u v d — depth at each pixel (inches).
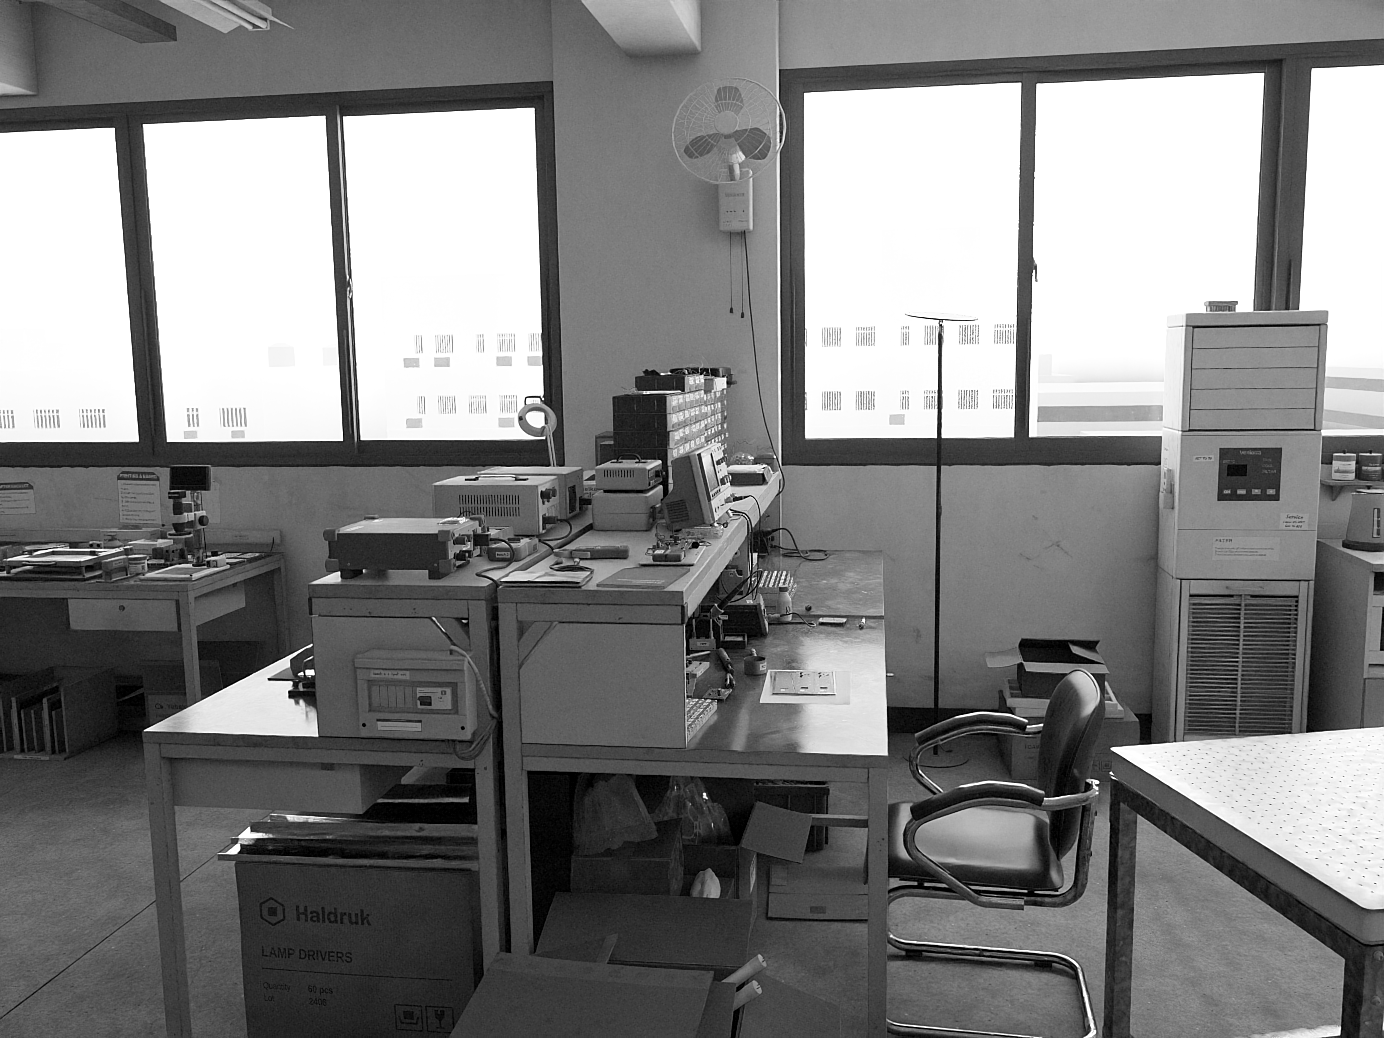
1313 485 175.00
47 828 166.03
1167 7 181.06
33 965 128.14
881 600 154.09
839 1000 118.69
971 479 194.83
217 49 203.52
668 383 151.79
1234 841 81.90
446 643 100.21
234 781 106.59
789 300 195.29
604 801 127.25
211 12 161.55
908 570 198.34
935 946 126.65
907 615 199.38
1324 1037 103.31
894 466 196.36
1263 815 83.48
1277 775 91.21
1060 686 118.57
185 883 147.76
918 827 106.24
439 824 113.17
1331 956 125.73
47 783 183.92
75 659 223.33
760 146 175.50
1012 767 178.68
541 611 98.53
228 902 142.37
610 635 98.02
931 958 126.63
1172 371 181.77
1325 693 183.59
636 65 189.47
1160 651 188.59
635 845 113.95
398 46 198.93
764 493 166.55
